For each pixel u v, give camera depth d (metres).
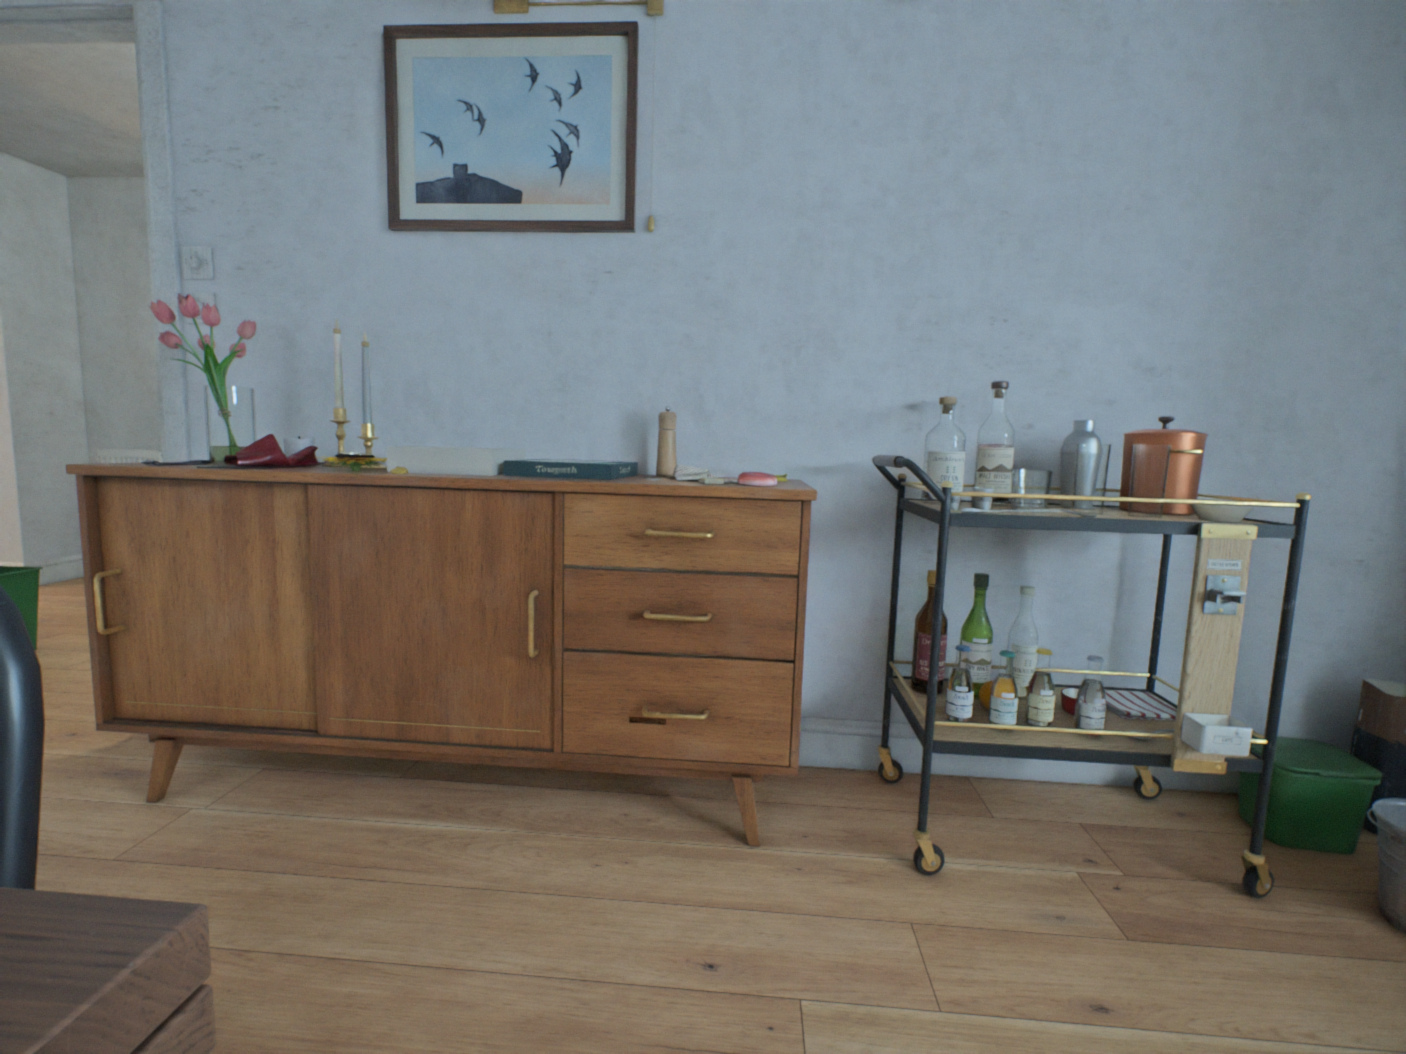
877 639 1.813
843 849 1.469
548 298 1.773
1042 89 1.626
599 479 1.466
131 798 1.587
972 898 1.320
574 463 1.472
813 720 1.845
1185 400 1.684
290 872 1.336
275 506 1.453
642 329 1.764
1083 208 1.650
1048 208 1.656
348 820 1.523
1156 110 1.612
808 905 1.285
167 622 1.504
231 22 1.751
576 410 1.802
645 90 1.694
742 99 1.679
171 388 1.861
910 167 1.668
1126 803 1.703
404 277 1.795
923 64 1.639
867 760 1.836
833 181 1.686
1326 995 1.105
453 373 1.815
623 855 1.424
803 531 1.344
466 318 1.795
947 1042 0.995
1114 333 1.678
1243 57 1.585
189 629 1.502
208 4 1.750
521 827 1.516
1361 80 1.572
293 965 1.102
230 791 1.631
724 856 1.431
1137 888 1.366
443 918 1.221
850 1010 1.047
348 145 1.765
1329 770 1.481
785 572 1.358
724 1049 0.972
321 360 1.838
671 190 1.717
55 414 3.762
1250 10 1.573
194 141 1.794
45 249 3.676
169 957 0.182
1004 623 1.783
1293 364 1.655
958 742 1.353
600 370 1.784
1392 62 1.563
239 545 1.470
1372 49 1.563
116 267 3.810
